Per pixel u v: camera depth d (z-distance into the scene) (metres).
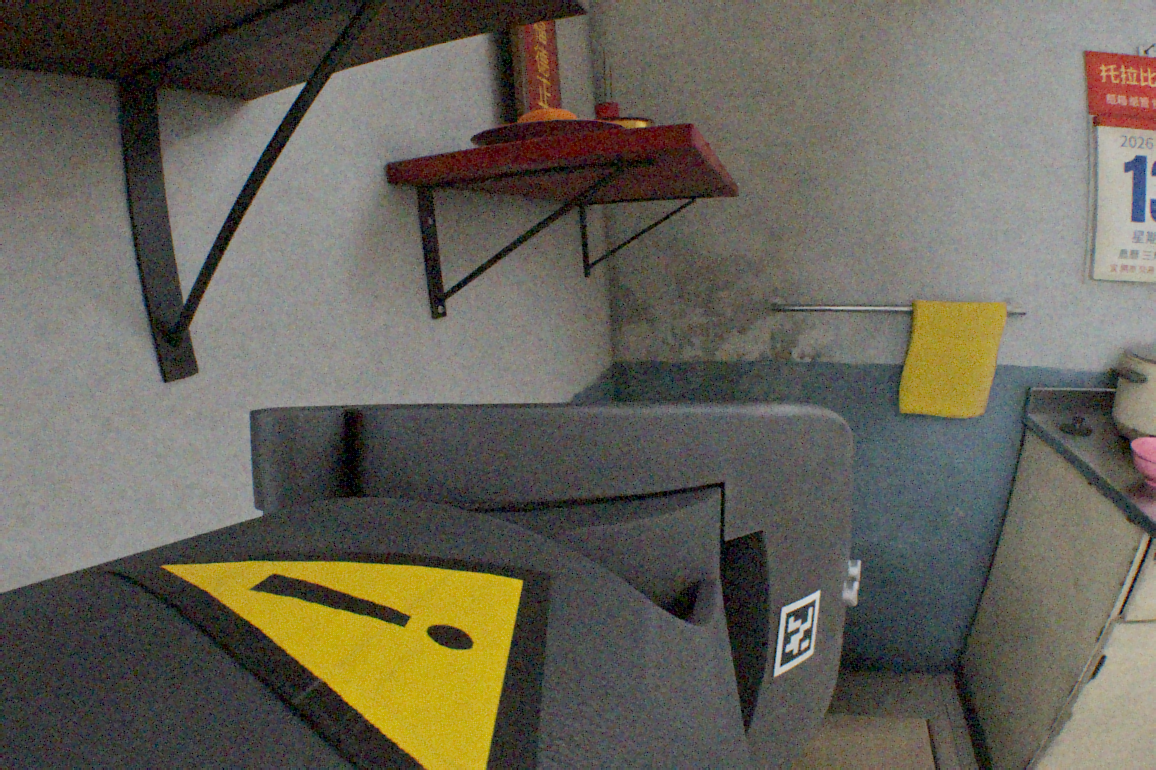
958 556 1.143
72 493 0.233
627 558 0.057
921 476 1.115
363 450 0.068
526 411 0.064
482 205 0.653
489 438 0.064
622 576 0.057
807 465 0.091
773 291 1.089
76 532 0.233
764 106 0.975
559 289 0.905
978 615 1.130
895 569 1.198
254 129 0.333
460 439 0.064
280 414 0.060
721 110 1.000
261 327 0.360
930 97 0.880
